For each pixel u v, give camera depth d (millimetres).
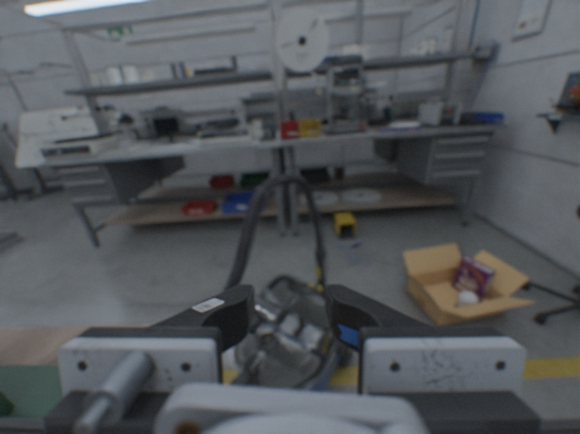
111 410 50
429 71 2897
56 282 1834
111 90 2059
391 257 1786
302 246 2024
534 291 1375
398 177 2884
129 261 2027
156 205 2677
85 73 2294
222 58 3763
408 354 62
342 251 1910
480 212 2223
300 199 2483
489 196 2103
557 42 1465
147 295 1621
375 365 62
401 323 91
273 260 1875
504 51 1848
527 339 1118
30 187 4687
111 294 1658
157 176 2819
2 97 4073
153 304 1538
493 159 2033
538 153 1641
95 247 2303
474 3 2109
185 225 2594
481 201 2202
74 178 1978
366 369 64
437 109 1719
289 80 3875
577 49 1362
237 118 1929
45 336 299
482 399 60
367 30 3562
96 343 64
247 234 575
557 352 1049
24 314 1541
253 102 2641
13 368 249
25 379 237
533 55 1623
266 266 1812
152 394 63
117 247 2268
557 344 1082
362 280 1586
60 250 2304
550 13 1491
